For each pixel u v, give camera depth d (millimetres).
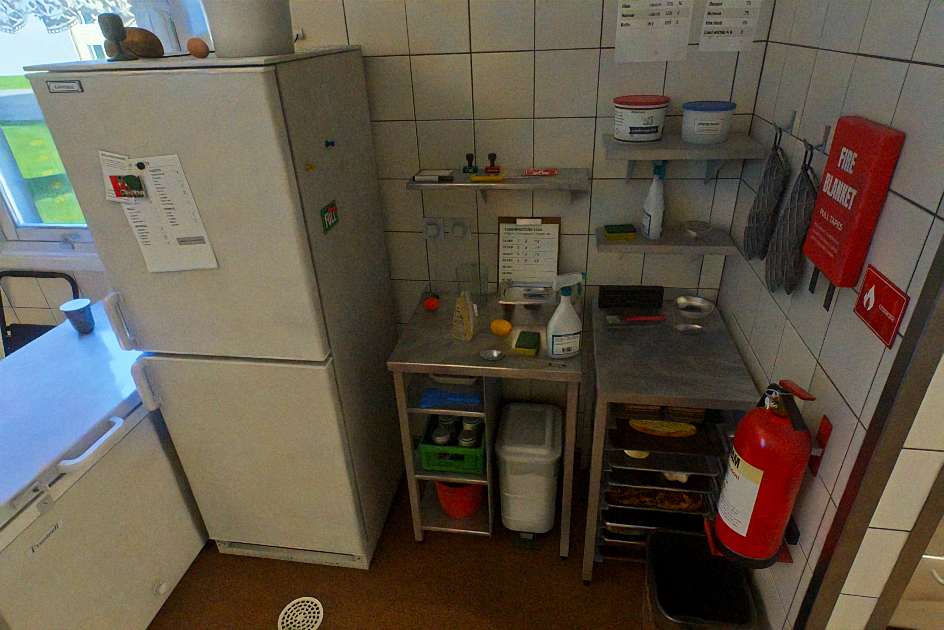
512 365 1661
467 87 1787
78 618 1570
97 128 1326
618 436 1705
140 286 1534
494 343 1777
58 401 1699
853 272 1044
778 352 1426
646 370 1609
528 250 1982
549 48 1696
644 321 1862
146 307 1566
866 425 1011
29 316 2568
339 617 1875
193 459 1846
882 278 970
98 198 1419
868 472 1001
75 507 1543
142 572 1804
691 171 1802
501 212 1970
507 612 1865
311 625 1856
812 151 1215
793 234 1277
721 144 1577
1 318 2491
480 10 1676
